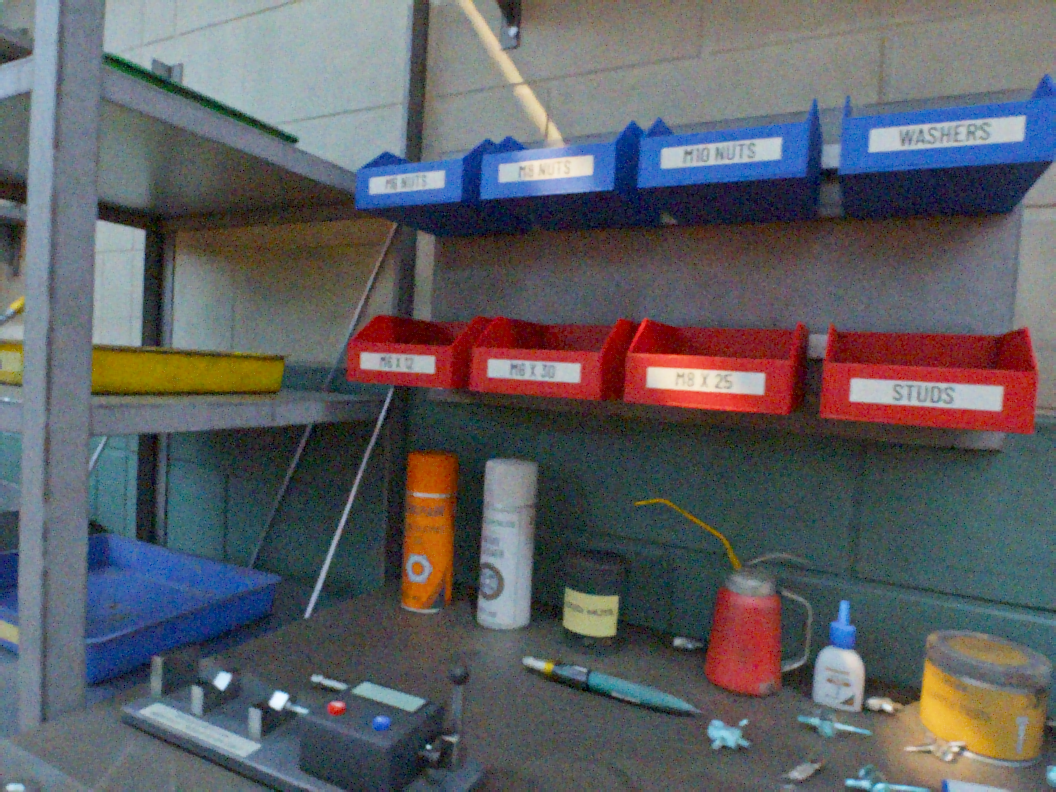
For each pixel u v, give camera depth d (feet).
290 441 3.627
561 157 2.171
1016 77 2.126
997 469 2.171
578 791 1.610
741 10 2.517
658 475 2.694
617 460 2.773
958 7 2.196
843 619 2.108
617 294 2.719
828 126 2.350
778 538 2.489
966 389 1.670
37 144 1.795
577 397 2.160
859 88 2.340
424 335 3.029
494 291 2.982
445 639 2.471
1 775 1.150
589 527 2.835
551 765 1.712
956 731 1.868
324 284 3.497
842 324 2.341
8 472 4.993
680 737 1.882
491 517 2.592
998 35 2.146
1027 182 1.763
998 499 2.171
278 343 3.658
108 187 3.308
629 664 2.347
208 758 1.647
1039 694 1.804
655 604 2.709
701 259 2.562
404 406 3.231
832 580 2.412
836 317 2.349
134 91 1.960
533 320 2.896
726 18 2.543
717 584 2.593
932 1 2.230
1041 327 2.112
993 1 2.150
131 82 1.950
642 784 1.652
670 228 2.615
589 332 2.720
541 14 2.899
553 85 2.889
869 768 1.686
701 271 2.563
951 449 2.230
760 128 1.888
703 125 2.550
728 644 2.183
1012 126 1.616
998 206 2.016
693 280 2.578
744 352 2.444
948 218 2.188
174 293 4.060
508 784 1.621
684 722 1.967
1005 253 2.118
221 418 2.323
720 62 2.557
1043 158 1.591
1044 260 2.105
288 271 3.615
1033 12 2.109
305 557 3.590
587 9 2.802
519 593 2.599
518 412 2.983
